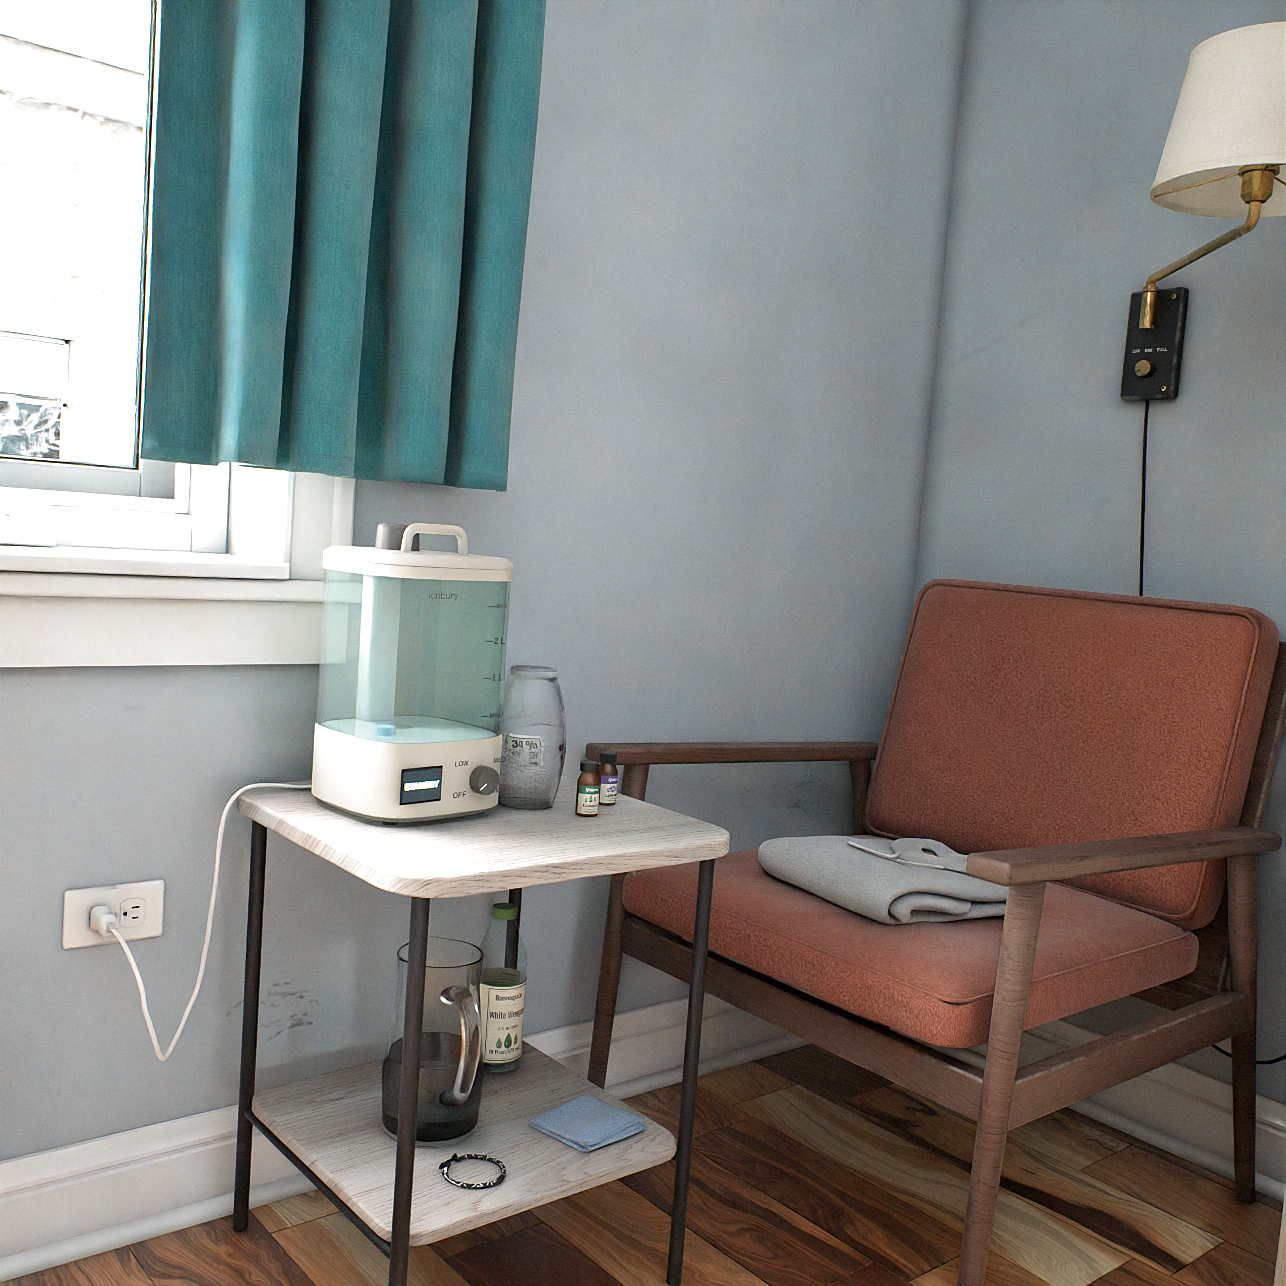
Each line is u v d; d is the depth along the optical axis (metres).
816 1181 1.796
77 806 1.458
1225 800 1.733
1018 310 2.207
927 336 2.319
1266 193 1.601
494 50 1.543
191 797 1.542
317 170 1.400
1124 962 1.601
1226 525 1.929
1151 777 1.795
